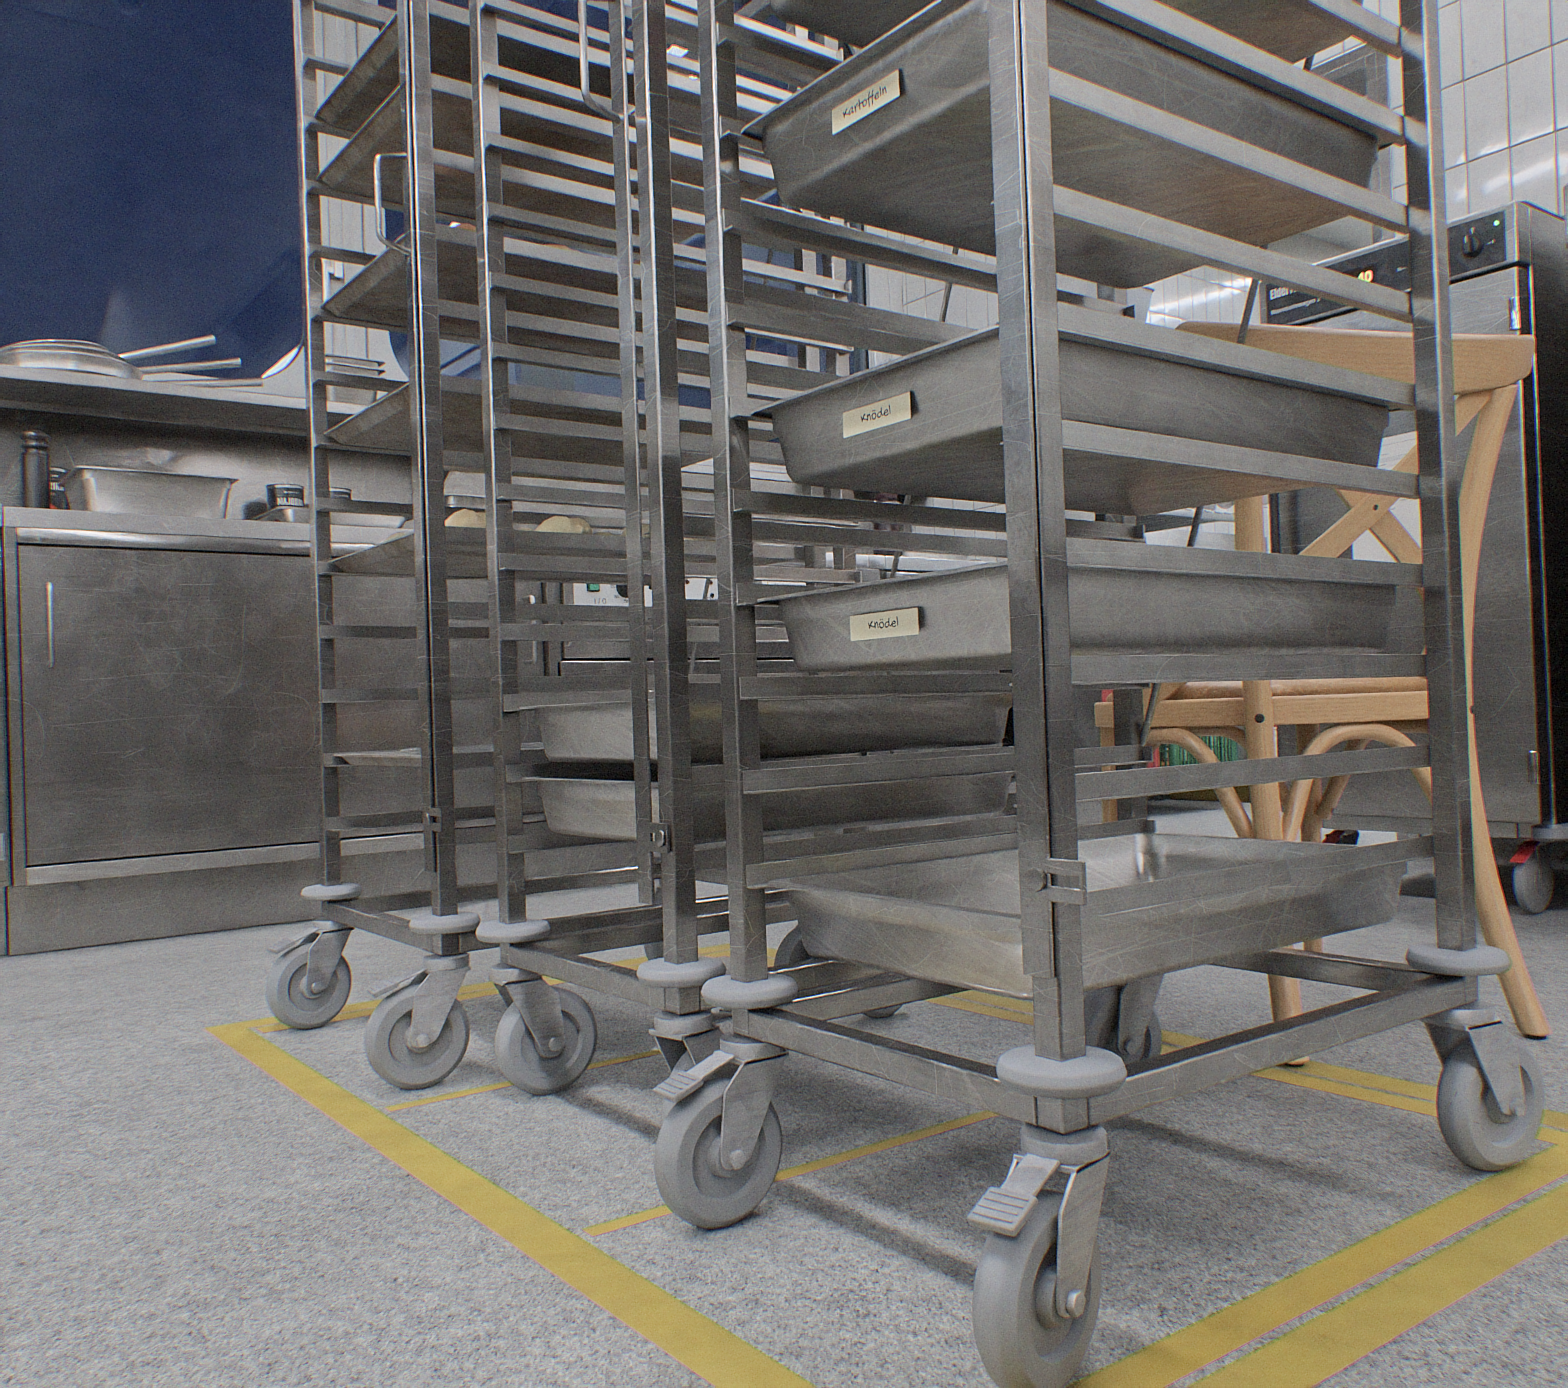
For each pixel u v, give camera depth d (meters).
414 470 1.622
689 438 1.299
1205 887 0.996
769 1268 1.046
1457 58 3.326
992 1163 1.268
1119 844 1.422
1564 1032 1.672
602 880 2.229
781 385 1.376
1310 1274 1.000
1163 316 5.943
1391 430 2.644
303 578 2.956
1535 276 2.484
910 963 1.026
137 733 2.744
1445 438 1.183
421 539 1.609
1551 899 2.713
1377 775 2.683
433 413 1.621
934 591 0.984
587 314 1.993
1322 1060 1.583
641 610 1.268
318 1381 0.891
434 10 1.665
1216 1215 1.121
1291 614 1.111
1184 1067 0.935
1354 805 2.724
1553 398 2.514
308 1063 1.738
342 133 1.987
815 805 1.410
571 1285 1.026
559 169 1.921
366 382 2.012
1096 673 0.929
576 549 1.773
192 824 2.802
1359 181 1.201
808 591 1.087
